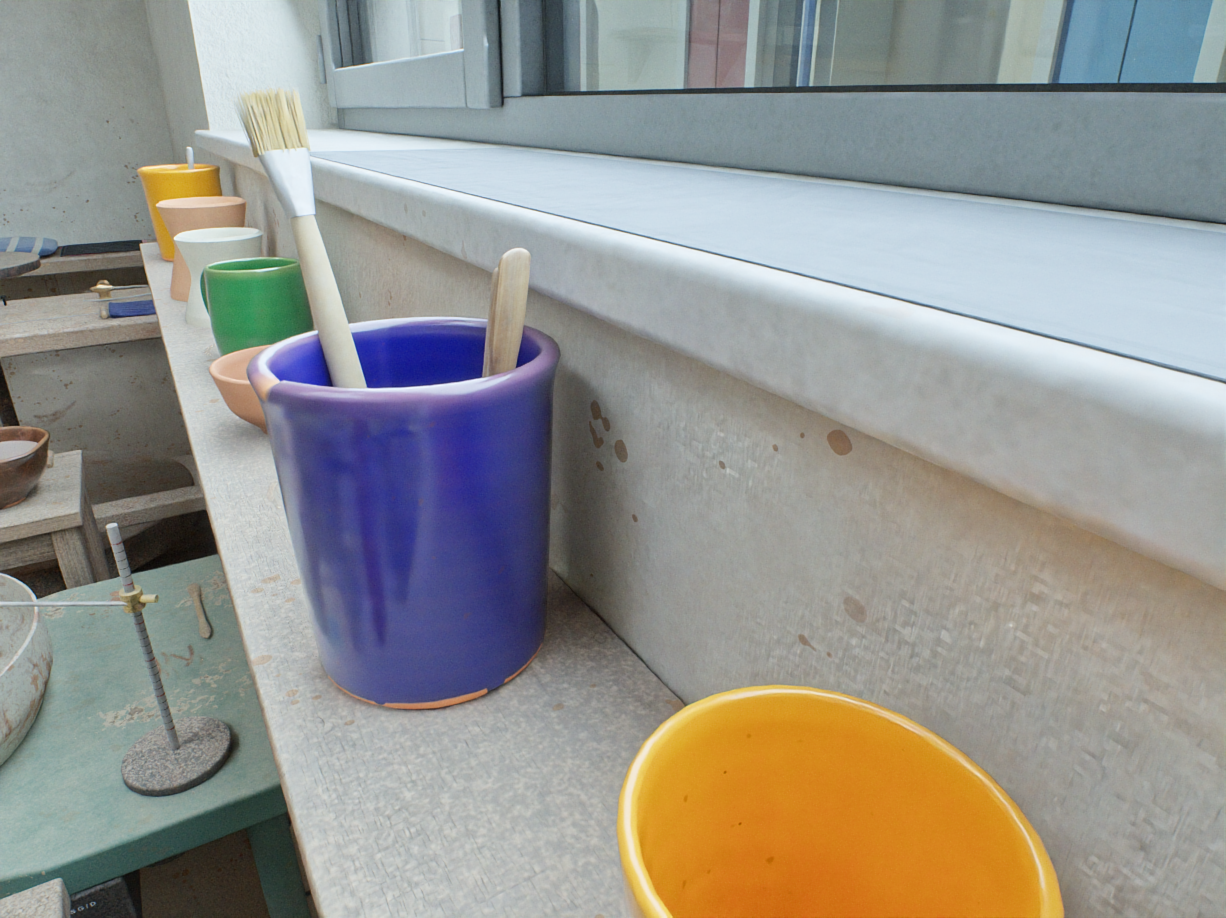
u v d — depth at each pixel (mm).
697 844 180
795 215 308
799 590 245
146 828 842
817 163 497
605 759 288
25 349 1413
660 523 310
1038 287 186
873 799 176
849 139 471
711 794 178
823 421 221
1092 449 132
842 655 234
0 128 2160
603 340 320
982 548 184
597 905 234
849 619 229
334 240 703
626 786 149
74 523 1257
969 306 166
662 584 319
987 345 147
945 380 155
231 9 1341
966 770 157
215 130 1391
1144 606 154
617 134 684
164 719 904
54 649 1118
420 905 233
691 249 234
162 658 1105
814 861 188
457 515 274
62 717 993
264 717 308
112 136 2303
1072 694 172
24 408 2425
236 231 877
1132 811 165
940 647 201
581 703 315
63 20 2150
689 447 282
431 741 295
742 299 202
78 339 1452
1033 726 182
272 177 299
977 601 189
